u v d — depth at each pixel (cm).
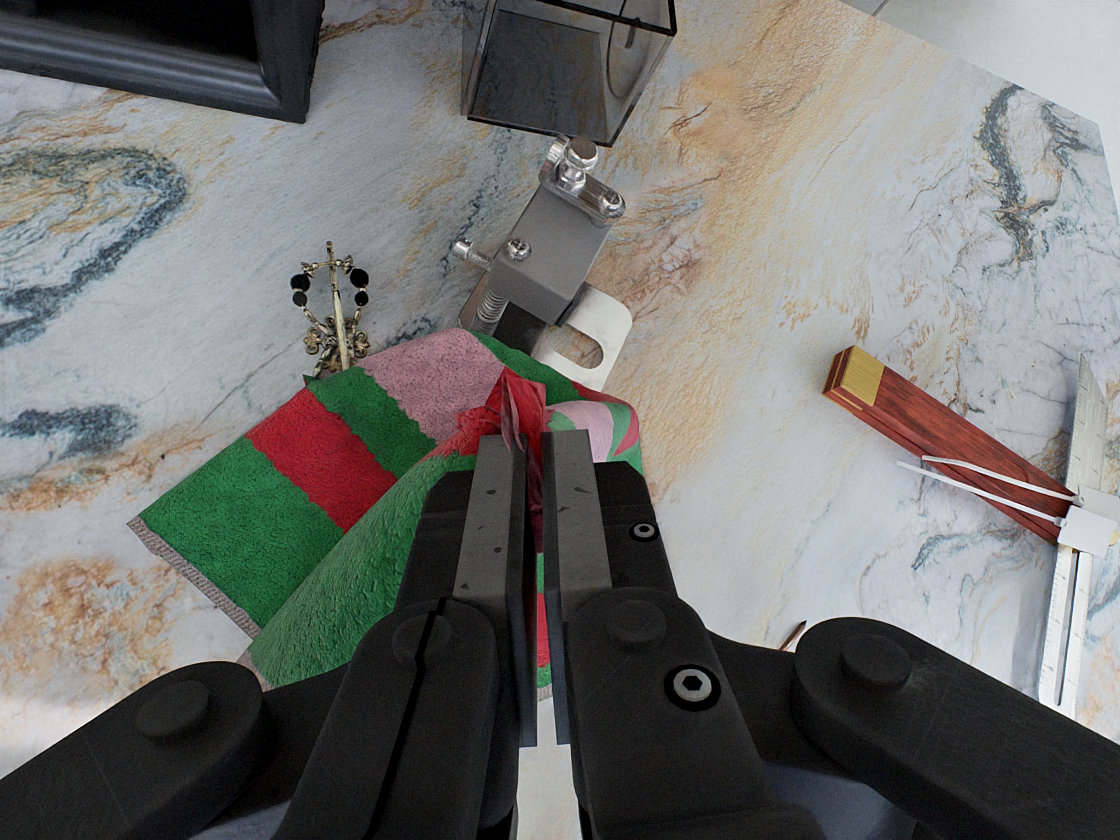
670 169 35.0
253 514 23.1
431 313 28.2
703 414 31.2
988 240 42.2
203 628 22.2
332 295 26.1
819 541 31.2
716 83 38.2
